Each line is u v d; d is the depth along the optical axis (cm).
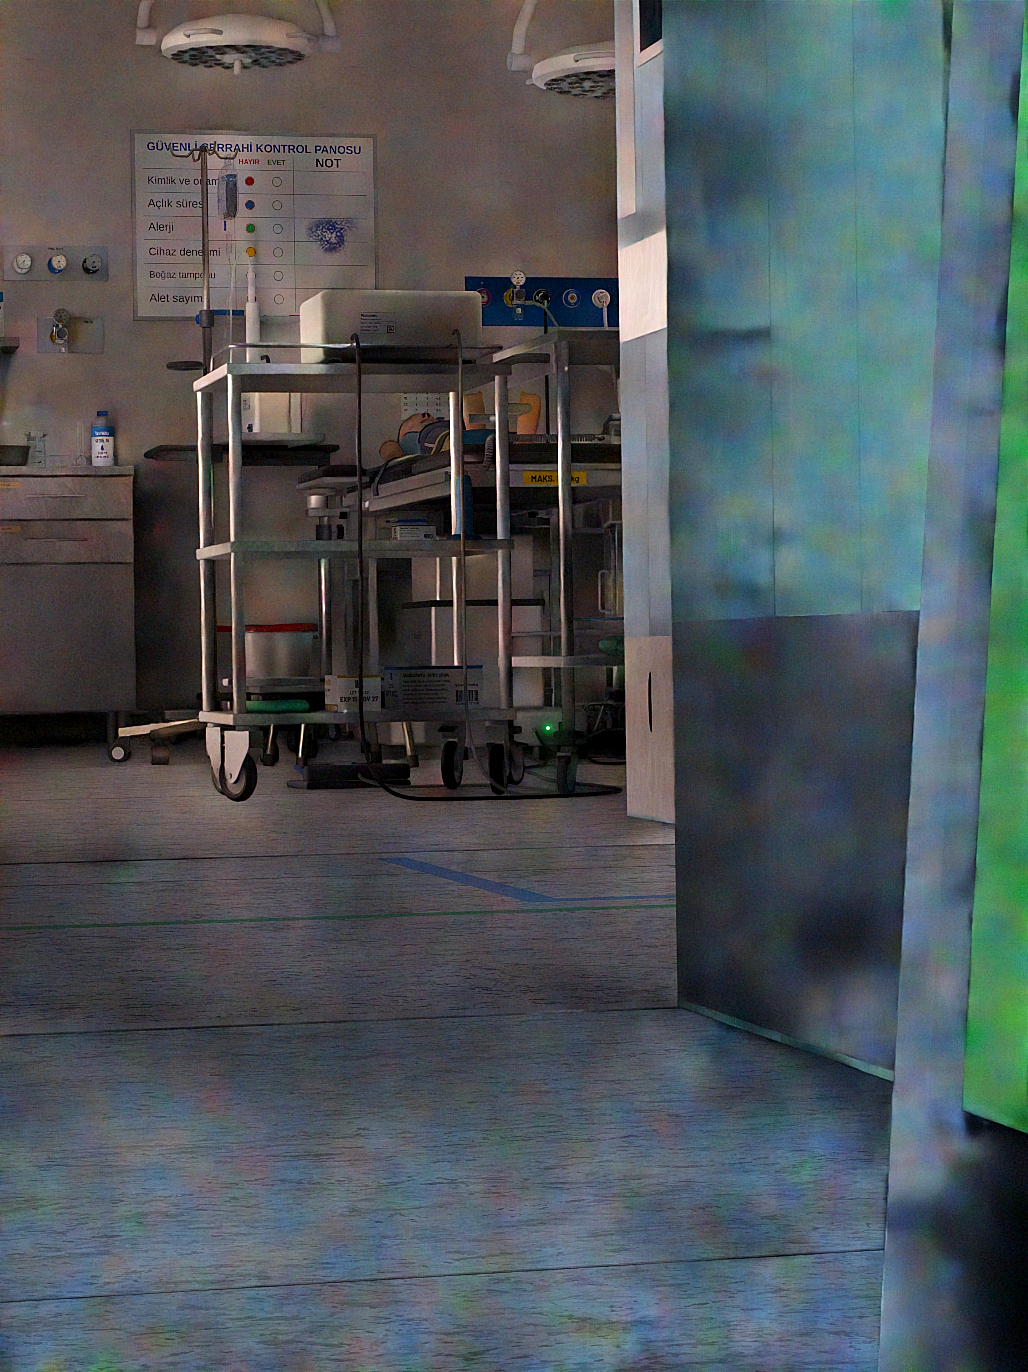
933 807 54.9
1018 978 52.3
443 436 927.6
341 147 1158.4
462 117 1169.4
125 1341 139.2
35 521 1092.1
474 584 922.5
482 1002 272.1
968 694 54.1
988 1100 53.6
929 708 54.8
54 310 1137.3
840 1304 144.6
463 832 531.3
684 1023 254.4
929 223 202.7
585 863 448.6
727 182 242.1
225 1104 212.6
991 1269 56.0
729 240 241.9
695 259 250.2
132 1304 147.2
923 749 55.0
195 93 1147.9
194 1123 204.1
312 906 379.5
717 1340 137.5
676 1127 199.1
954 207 53.2
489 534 924.2
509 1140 194.9
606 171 1181.4
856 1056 218.0
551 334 661.8
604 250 1181.4
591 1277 151.8
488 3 1171.3
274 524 1155.1
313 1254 158.8
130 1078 226.5
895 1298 56.8
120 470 1098.2
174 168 1145.2
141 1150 193.3
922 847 55.2
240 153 1150.4
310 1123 203.3
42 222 1136.2
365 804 636.6
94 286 1140.4
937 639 54.4
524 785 715.4
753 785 238.3
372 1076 225.5
